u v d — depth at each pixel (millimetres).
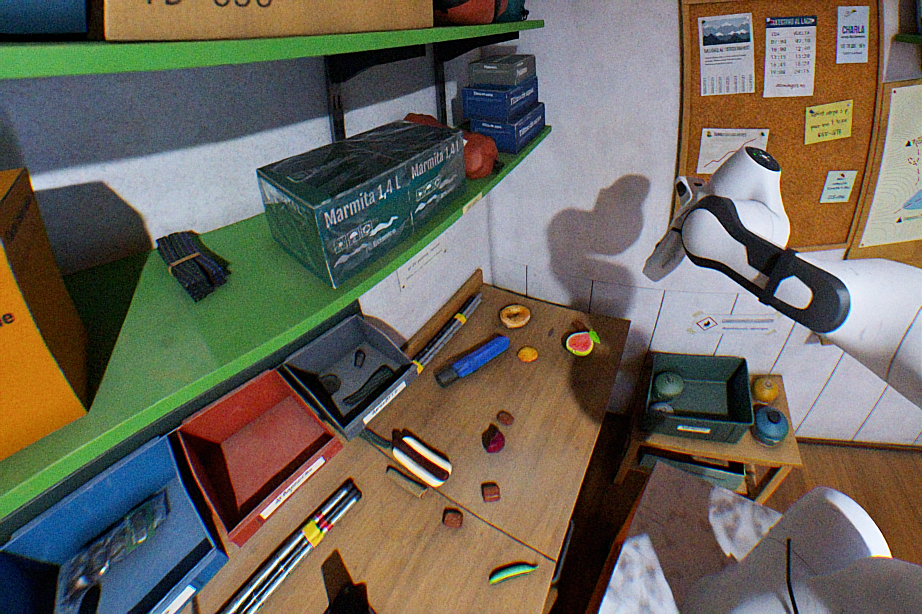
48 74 82
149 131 287
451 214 458
